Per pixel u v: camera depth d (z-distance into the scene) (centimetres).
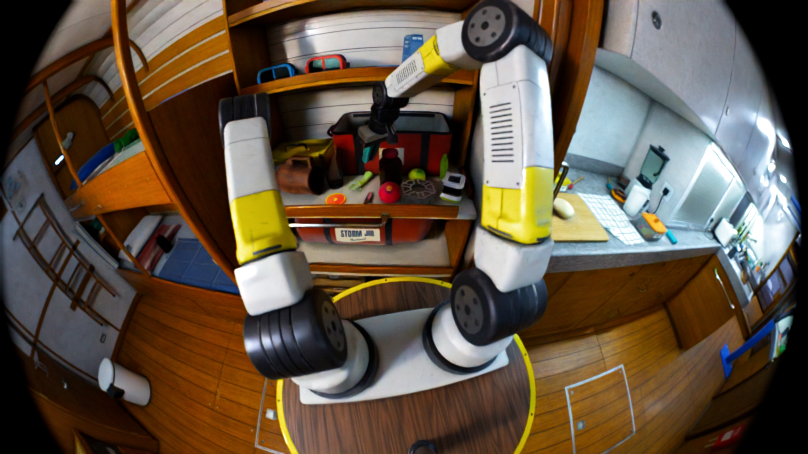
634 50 16.2
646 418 62.7
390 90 45.7
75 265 52.8
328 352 24.6
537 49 19.4
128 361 84.6
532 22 17.0
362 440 32.6
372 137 60.2
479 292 28.9
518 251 24.5
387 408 37.6
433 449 29.9
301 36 72.6
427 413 36.8
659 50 13.2
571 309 93.7
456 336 35.0
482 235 29.6
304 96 95.2
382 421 35.6
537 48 19.3
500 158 25.0
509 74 20.7
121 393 47.9
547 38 19.0
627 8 11.4
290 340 23.8
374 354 38.9
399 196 78.2
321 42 76.1
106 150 65.3
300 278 28.2
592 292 81.6
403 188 79.9
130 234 111.5
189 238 123.5
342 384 31.3
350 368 31.3
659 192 71.3
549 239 27.2
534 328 109.1
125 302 109.8
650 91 44.6
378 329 45.2
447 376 38.2
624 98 67.6
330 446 31.1
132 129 75.4
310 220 104.3
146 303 128.7
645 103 64.3
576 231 66.8
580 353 115.3
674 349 90.2
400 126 101.6
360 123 100.5
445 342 36.4
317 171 82.9
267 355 23.3
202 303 109.2
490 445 30.7
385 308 53.7
